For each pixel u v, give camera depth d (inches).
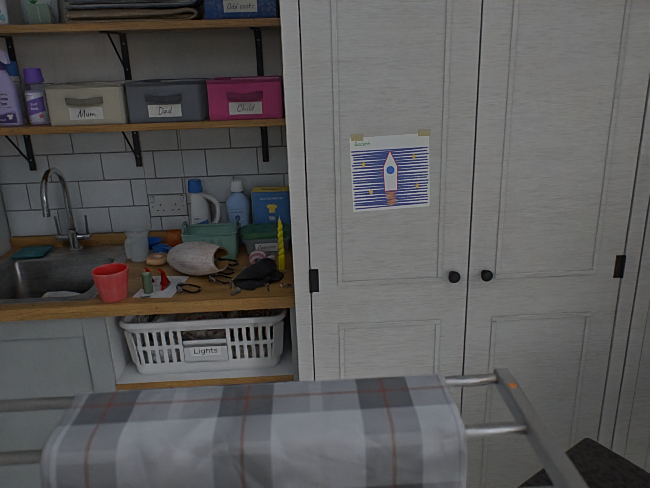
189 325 71.47
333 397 21.27
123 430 19.66
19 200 87.92
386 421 19.75
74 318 69.53
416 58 56.57
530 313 66.24
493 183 61.06
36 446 75.30
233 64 83.66
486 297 65.28
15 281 83.83
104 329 70.20
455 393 69.13
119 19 73.76
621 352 68.39
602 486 60.00
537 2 55.54
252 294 70.16
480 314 65.93
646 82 58.55
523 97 58.36
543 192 61.68
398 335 66.21
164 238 90.61
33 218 88.92
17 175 86.71
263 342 73.76
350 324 65.27
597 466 62.97
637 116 59.62
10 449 75.23
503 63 57.18
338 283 63.57
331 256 62.68
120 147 86.22
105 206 88.97
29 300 70.05
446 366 67.87
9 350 70.74
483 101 58.26
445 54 56.46
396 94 57.57
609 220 63.12
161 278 73.39
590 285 65.52
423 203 61.31
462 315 65.84
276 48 83.29
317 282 63.51
